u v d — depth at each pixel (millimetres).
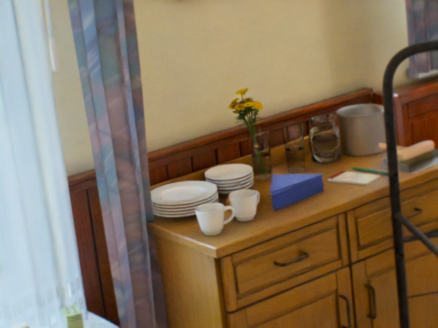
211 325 3275
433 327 3703
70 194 3423
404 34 4121
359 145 3763
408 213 3556
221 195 3556
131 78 3291
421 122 4137
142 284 3405
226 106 3722
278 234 3252
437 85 4118
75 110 3408
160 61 3551
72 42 3367
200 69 3641
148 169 3359
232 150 3742
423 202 3586
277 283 3300
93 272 3512
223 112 3719
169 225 3350
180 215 3359
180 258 3319
